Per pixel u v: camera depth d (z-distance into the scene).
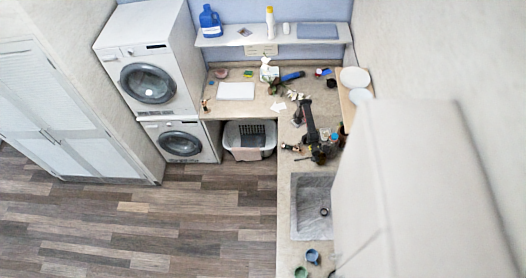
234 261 2.656
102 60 1.959
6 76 1.691
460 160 0.729
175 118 2.527
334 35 2.198
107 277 2.585
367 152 0.790
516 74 0.578
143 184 3.140
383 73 1.572
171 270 2.624
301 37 2.218
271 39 2.232
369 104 0.852
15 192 3.158
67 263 2.662
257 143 3.325
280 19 2.337
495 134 0.660
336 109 2.439
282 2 2.199
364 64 1.963
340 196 1.193
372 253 0.714
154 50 1.891
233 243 2.755
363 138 0.832
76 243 2.784
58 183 3.206
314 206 2.162
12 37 1.409
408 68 1.224
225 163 3.251
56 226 2.895
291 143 2.280
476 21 0.711
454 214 0.649
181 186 3.122
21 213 2.994
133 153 2.546
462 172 0.709
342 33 2.244
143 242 2.786
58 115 2.074
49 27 1.453
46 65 1.603
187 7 2.178
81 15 1.732
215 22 2.206
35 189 3.171
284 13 2.286
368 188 0.776
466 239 0.612
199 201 3.016
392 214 0.665
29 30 1.377
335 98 2.505
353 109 1.706
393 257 0.612
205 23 2.174
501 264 0.571
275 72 2.711
